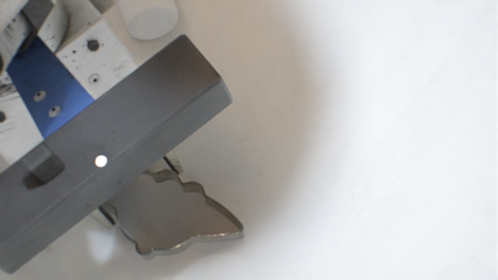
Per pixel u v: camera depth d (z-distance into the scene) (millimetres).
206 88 481
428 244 670
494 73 695
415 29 702
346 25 704
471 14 704
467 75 695
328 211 675
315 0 708
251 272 667
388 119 689
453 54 698
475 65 696
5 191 481
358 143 685
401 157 683
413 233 671
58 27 564
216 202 652
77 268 669
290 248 670
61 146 484
